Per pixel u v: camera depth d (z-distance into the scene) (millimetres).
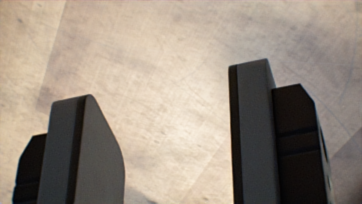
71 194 146
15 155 479
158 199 465
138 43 361
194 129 399
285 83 350
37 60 396
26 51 393
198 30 342
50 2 358
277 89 154
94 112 164
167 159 429
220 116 384
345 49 323
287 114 150
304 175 140
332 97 348
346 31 315
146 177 450
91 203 153
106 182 163
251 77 152
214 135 398
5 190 520
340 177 392
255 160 140
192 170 429
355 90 339
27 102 429
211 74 362
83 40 372
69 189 147
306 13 314
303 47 329
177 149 418
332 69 334
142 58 368
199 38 345
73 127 156
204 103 380
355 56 324
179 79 372
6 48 396
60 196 146
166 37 352
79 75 394
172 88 379
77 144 153
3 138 468
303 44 328
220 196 441
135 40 360
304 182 139
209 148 408
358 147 369
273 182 136
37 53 391
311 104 150
